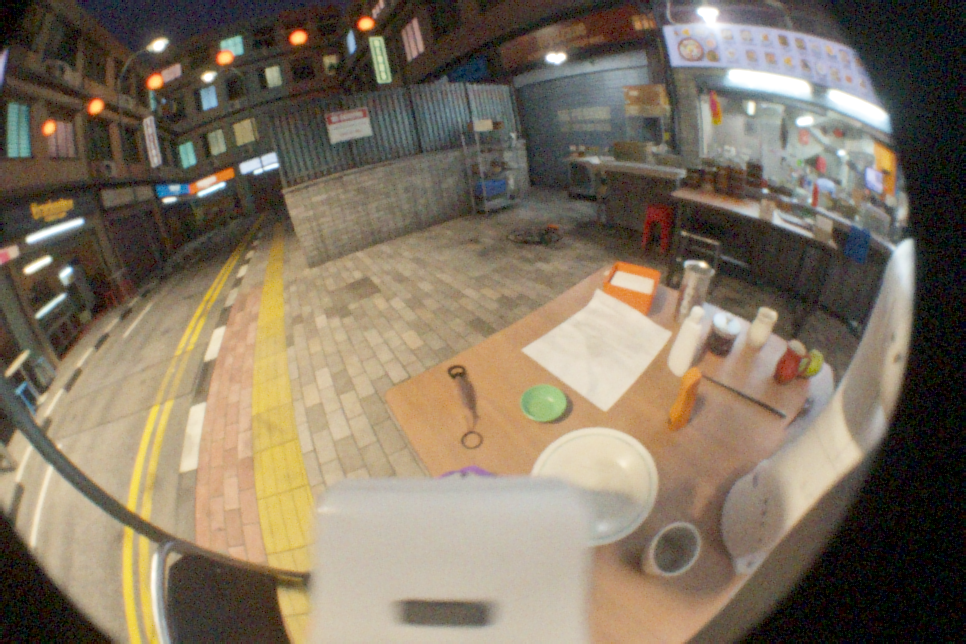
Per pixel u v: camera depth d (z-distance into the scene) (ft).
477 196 14.266
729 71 4.402
